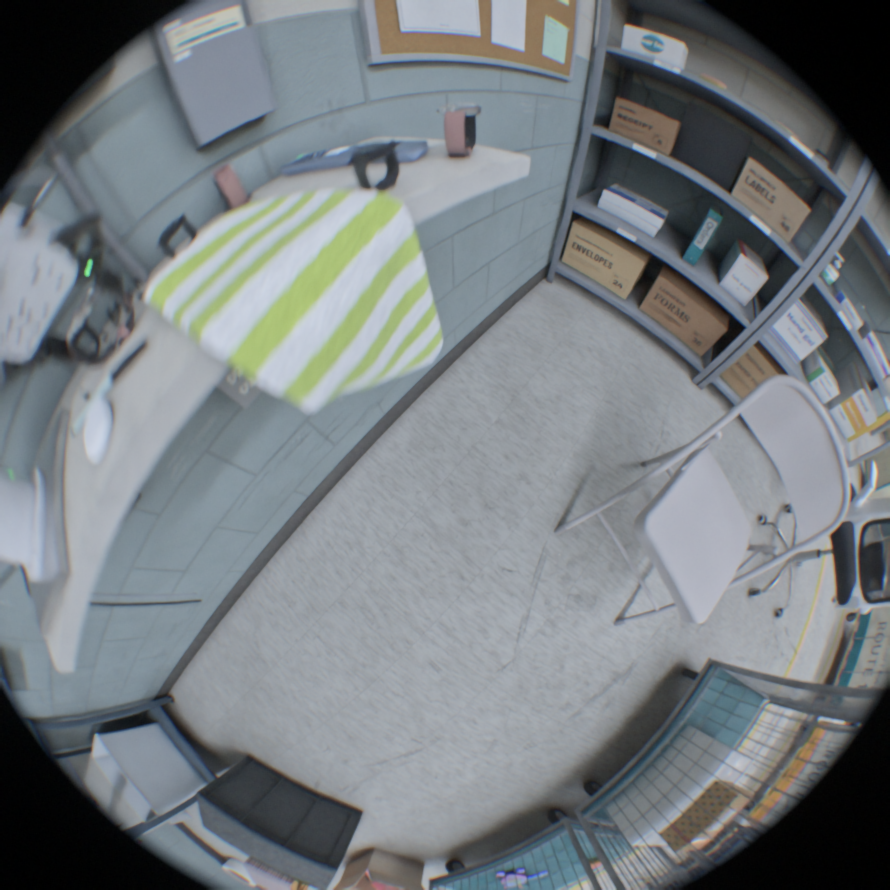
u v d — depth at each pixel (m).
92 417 0.113
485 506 1.006
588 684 0.734
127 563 0.360
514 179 0.250
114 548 0.318
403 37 0.139
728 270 0.702
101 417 0.112
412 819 0.481
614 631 0.804
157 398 0.126
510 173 0.237
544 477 1.033
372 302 0.205
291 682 0.766
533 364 1.210
